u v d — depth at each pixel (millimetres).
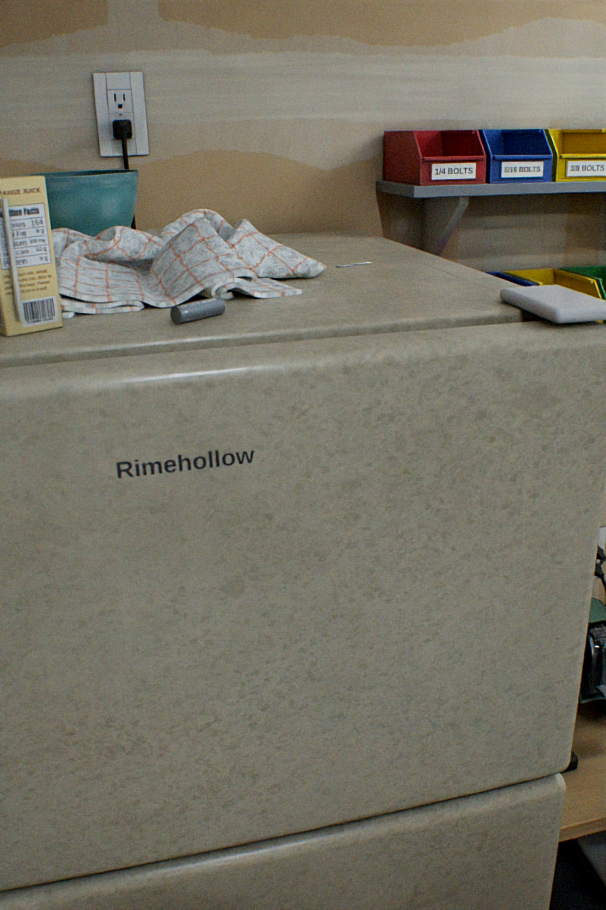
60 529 575
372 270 889
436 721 725
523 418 638
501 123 1302
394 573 658
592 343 631
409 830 766
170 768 671
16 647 599
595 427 658
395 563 655
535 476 660
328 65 1207
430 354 601
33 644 601
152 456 574
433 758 740
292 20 1172
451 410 620
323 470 610
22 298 638
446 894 813
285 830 727
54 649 607
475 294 748
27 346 609
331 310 696
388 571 656
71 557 585
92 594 599
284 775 704
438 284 800
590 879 1479
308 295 762
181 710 654
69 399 546
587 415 652
